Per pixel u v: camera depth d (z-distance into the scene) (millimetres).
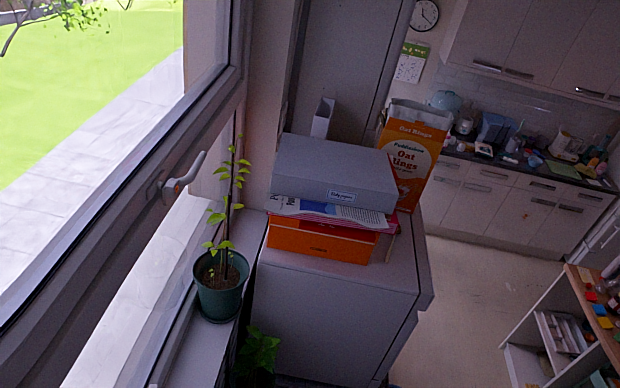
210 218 915
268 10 1066
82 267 500
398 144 1196
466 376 2602
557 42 2719
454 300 3112
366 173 1019
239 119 1223
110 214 567
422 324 2876
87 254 509
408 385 2485
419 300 1100
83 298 513
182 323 1035
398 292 1088
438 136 1151
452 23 2929
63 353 465
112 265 564
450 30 2949
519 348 2729
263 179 1424
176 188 680
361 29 1185
